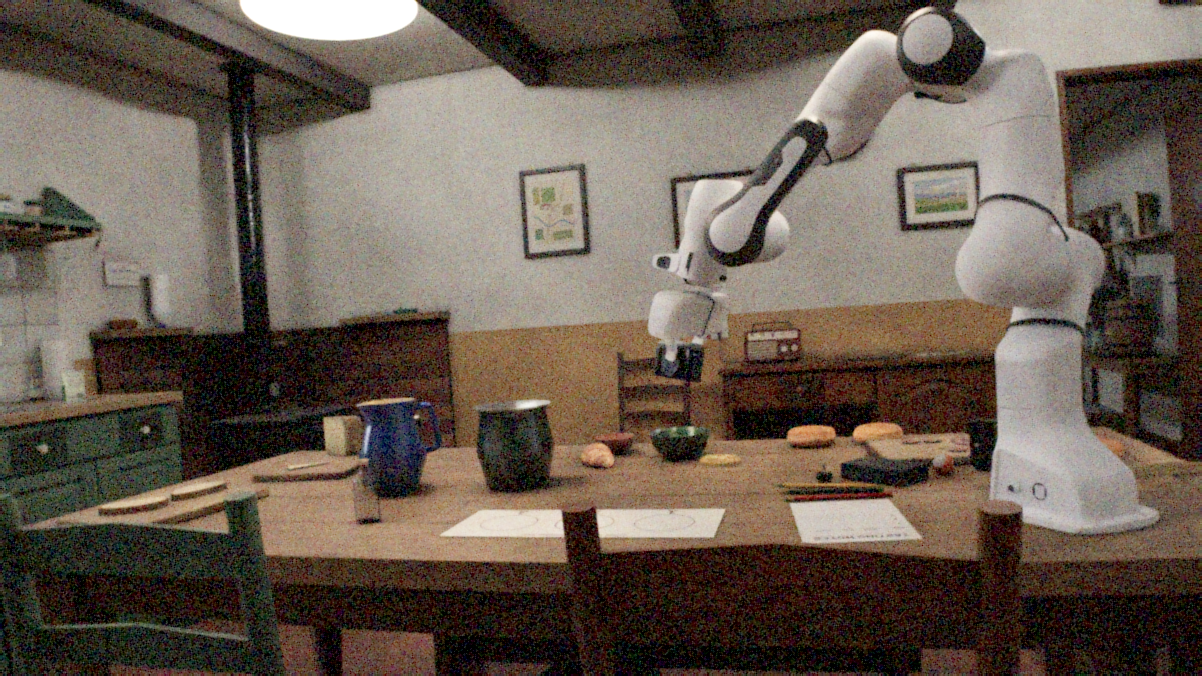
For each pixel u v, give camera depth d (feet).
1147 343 14.534
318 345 13.978
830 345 11.804
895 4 11.214
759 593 2.073
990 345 11.207
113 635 2.872
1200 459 12.987
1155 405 15.924
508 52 11.193
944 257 11.322
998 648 1.867
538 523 3.824
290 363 14.149
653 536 3.454
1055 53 10.781
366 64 12.431
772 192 3.833
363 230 13.757
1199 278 12.701
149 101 11.857
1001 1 10.935
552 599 3.473
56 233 9.265
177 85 12.438
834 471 4.553
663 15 11.246
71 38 10.224
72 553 2.839
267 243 14.285
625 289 12.589
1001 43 10.967
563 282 12.851
